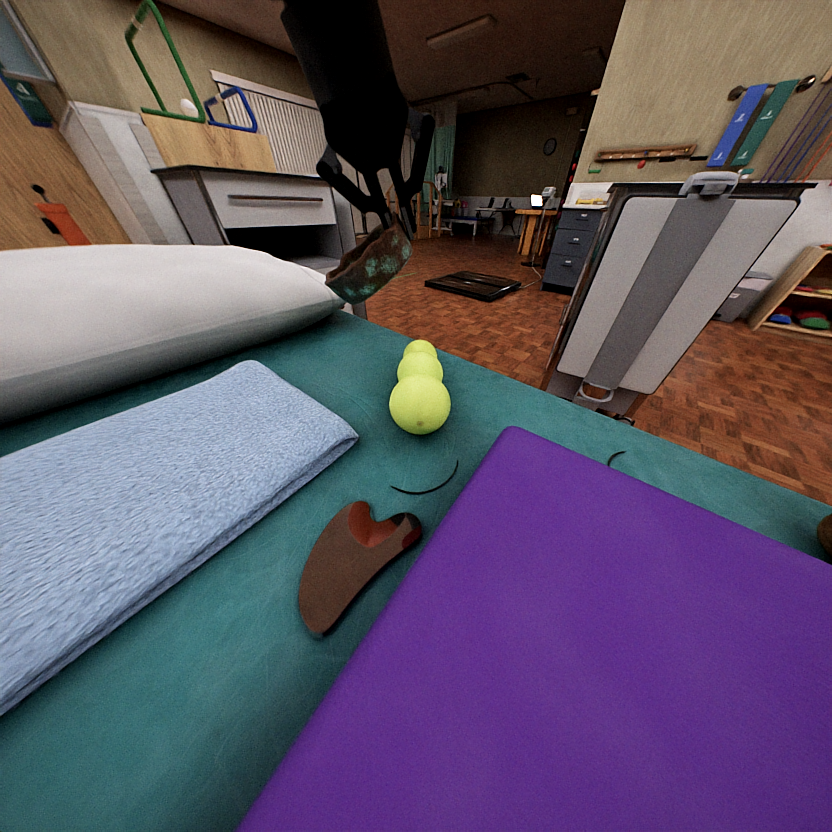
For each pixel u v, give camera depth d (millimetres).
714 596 109
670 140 2210
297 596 149
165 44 3763
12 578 140
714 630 100
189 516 167
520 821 68
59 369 248
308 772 73
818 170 1861
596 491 148
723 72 1911
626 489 150
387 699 84
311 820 67
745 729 81
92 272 296
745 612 105
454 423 274
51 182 1162
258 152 1148
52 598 132
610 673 90
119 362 278
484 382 341
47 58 710
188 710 117
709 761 76
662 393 1388
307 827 67
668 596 109
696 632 100
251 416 247
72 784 102
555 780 73
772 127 1893
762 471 986
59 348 247
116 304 275
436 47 4288
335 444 222
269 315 372
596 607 105
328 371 350
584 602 106
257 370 297
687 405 1308
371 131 233
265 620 143
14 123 1050
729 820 69
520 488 148
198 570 161
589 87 5702
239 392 275
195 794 101
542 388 1201
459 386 331
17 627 123
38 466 194
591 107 2939
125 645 133
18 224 1144
